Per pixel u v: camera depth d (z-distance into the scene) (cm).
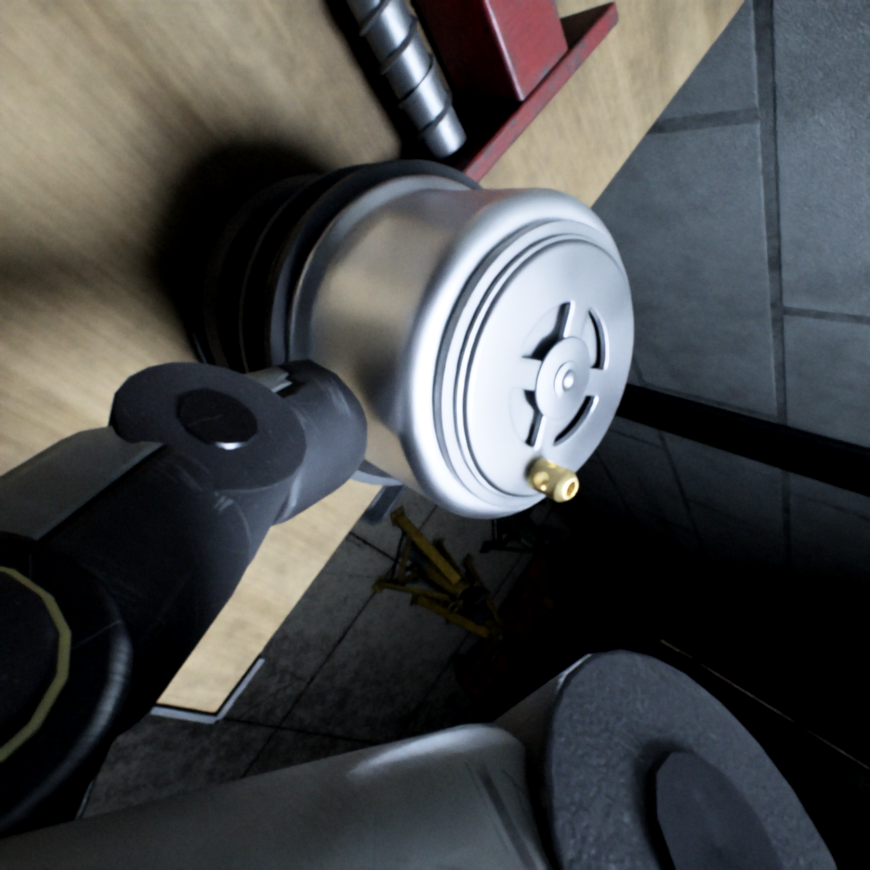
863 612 113.1
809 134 40.6
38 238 13.6
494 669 196.3
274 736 151.7
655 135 48.5
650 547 177.6
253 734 146.0
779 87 39.1
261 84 15.8
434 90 16.9
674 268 61.4
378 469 14.5
